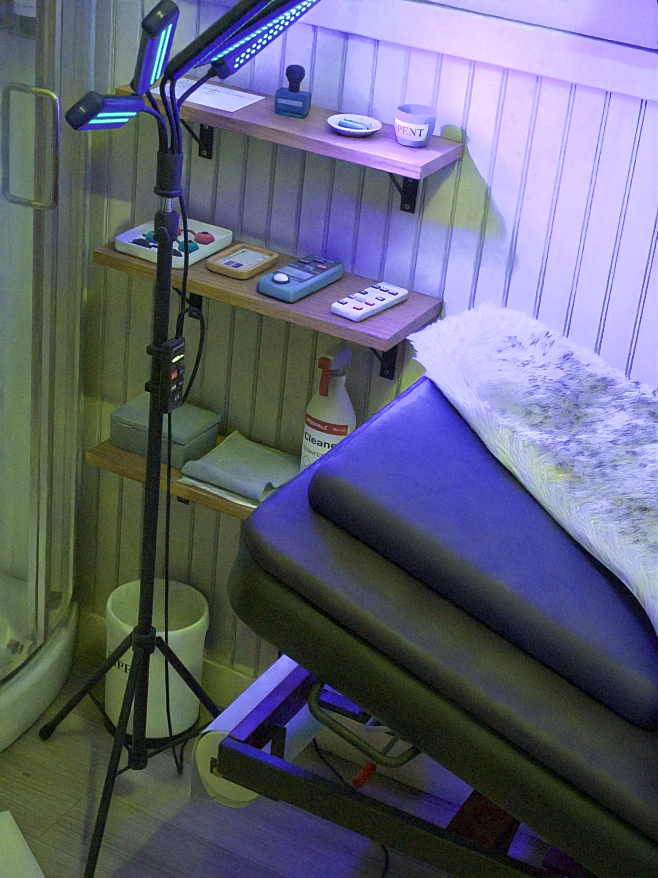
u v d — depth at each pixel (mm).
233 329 2732
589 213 2353
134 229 2599
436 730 1746
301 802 1930
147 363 2846
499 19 2302
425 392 2045
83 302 2852
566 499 1922
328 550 1811
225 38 2012
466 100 2380
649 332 2375
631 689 1744
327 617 1780
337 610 1761
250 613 1814
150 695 2879
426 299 2510
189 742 2959
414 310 2466
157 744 2929
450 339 2126
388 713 1769
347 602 1759
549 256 2406
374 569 1814
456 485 1899
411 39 2370
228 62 2234
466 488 1901
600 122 2293
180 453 2688
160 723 2911
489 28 2307
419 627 1763
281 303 2441
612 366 2423
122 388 2894
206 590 2976
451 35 2339
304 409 2721
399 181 2479
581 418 2078
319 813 1922
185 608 2976
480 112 2374
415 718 1754
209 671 3040
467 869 1844
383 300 2444
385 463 1885
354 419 2590
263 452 2740
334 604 1761
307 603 1786
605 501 1927
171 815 2780
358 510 1826
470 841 1847
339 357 2536
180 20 2559
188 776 2875
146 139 2673
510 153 2375
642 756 1727
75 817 2752
